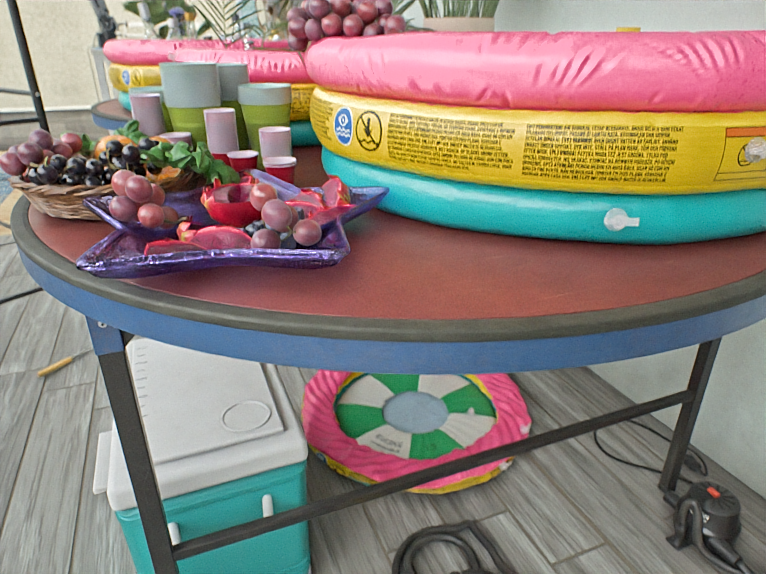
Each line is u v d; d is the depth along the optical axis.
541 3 1.663
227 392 0.976
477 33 0.577
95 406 1.547
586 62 0.530
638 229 0.609
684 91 0.531
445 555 1.101
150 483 0.713
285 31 2.694
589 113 0.561
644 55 0.521
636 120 0.555
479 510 1.205
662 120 0.552
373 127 0.679
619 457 1.358
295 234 0.560
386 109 0.664
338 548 1.116
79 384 1.646
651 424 1.473
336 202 0.672
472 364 0.467
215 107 0.940
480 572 1.014
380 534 1.147
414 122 0.637
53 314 2.064
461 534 1.147
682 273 0.562
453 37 0.583
